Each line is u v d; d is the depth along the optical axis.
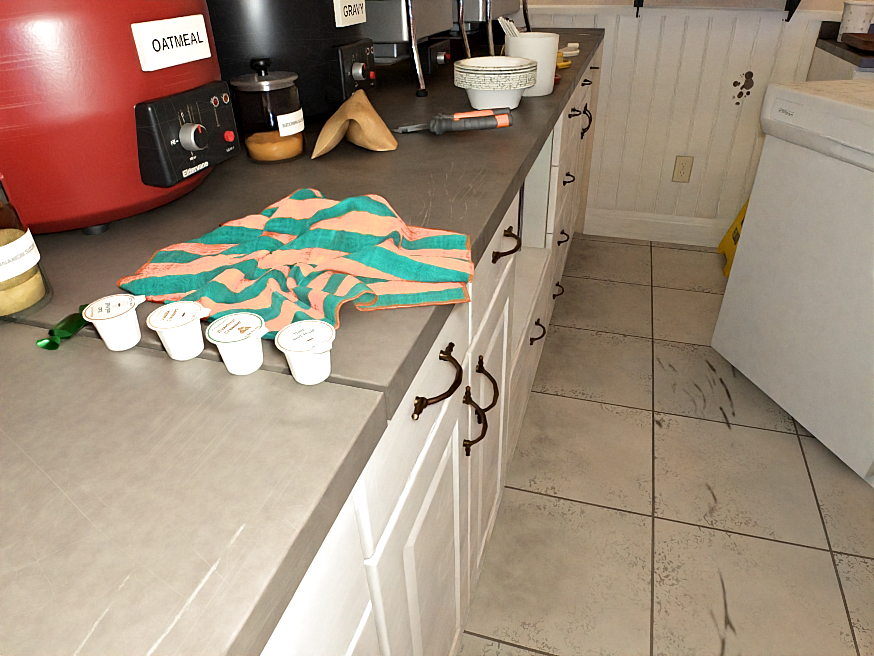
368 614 0.470
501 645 1.099
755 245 1.554
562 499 1.402
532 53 1.036
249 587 0.234
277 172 0.719
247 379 0.355
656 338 1.980
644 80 2.318
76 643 0.213
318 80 0.834
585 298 2.229
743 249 1.602
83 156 0.496
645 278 2.353
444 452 0.673
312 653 0.366
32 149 0.472
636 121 2.413
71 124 0.474
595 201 2.657
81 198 0.519
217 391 0.346
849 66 1.714
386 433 0.448
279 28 0.762
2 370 0.371
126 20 0.472
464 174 0.686
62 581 0.236
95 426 0.321
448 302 0.427
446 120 0.841
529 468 1.492
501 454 1.158
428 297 0.432
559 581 1.212
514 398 1.235
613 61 2.316
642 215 2.619
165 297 0.432
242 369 0.355
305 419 0.322
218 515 0.266
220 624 0.220
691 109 2.321
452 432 0.710
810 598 1.146
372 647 0.492
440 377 0.588
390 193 0.637
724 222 2.521
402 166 0.721
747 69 2.183
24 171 0.483
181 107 0.534
